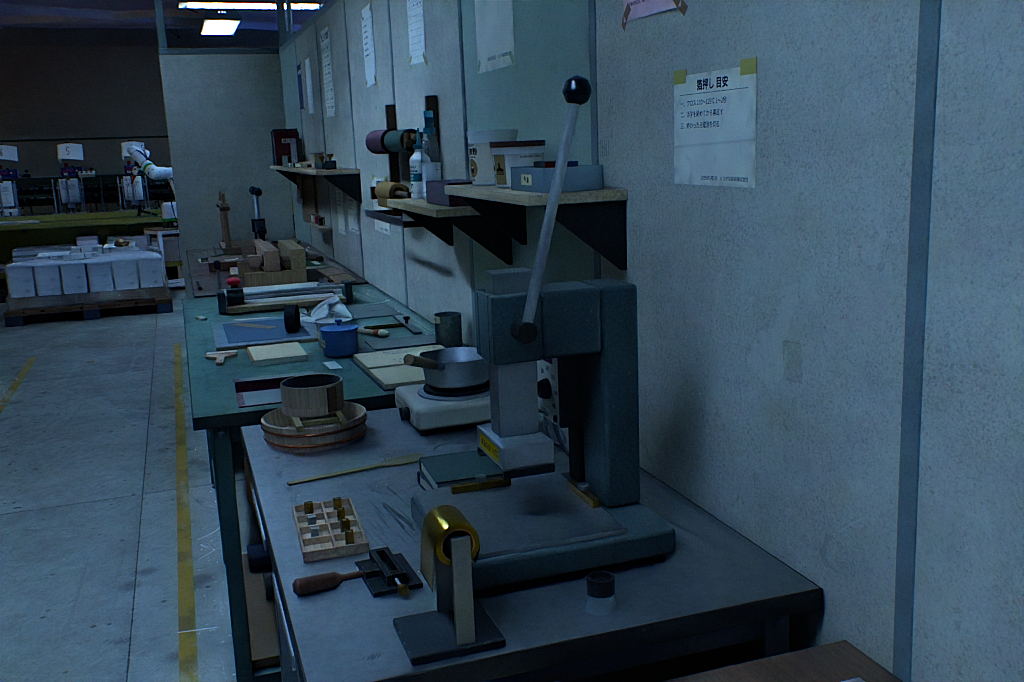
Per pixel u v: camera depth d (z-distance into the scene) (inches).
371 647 48.60
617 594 53.13
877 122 45.55
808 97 50.19
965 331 41.72
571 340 56.68
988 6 38.97
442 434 83.56
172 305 353.37
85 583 132.01
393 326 129.11
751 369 57.82
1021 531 40.03
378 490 70.61
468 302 114.36
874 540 48.80
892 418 46.60
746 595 52.48
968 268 41.22
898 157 44.47
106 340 305.02
